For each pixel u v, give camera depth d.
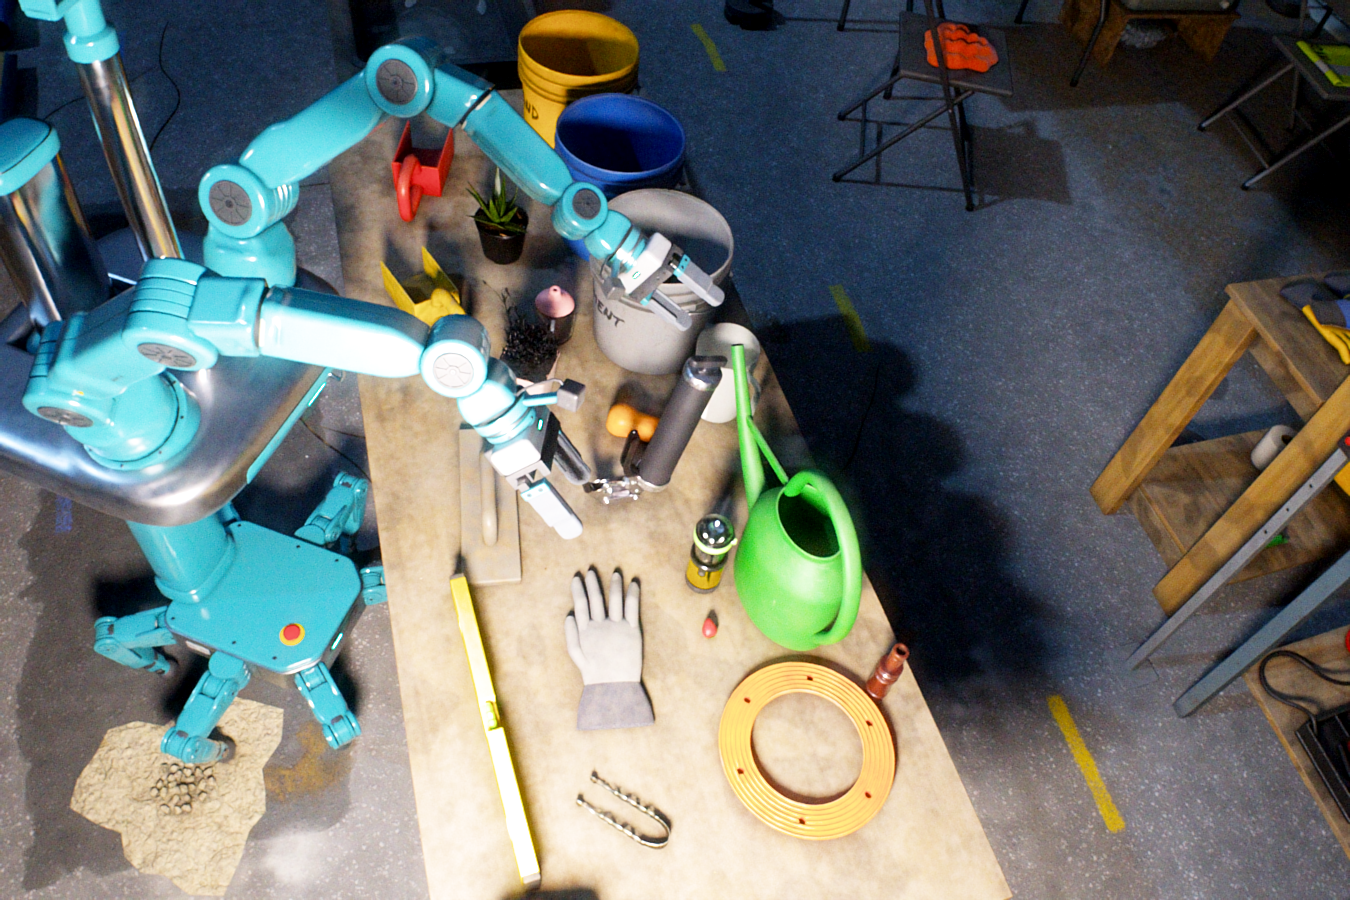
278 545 2.123
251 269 1.455
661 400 1.793
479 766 1.359
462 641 1.466
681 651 1.497
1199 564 2.460
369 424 1.685
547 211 2.068
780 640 1.508
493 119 1.321
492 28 3.060
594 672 1.434
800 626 1.461
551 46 2.145
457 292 1.806
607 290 1.353
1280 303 2.208
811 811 1.354
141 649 2.068
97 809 2.000
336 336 0.982
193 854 1.975
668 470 1.583
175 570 1.929
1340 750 2.119
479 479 1.626
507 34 3.041
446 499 1.612
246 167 1.396
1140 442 2.597
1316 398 2.041
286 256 1.500
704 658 1.494
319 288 1.583
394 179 2.027
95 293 1.450
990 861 1.361
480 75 2.750
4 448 1.348
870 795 1.385
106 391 1.133
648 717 1.413
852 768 1.419
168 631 2.005
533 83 2.016
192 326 0.967
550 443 1.094
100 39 1.040
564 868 1.292
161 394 1.314
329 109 1.336
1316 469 2.081
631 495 1.636
